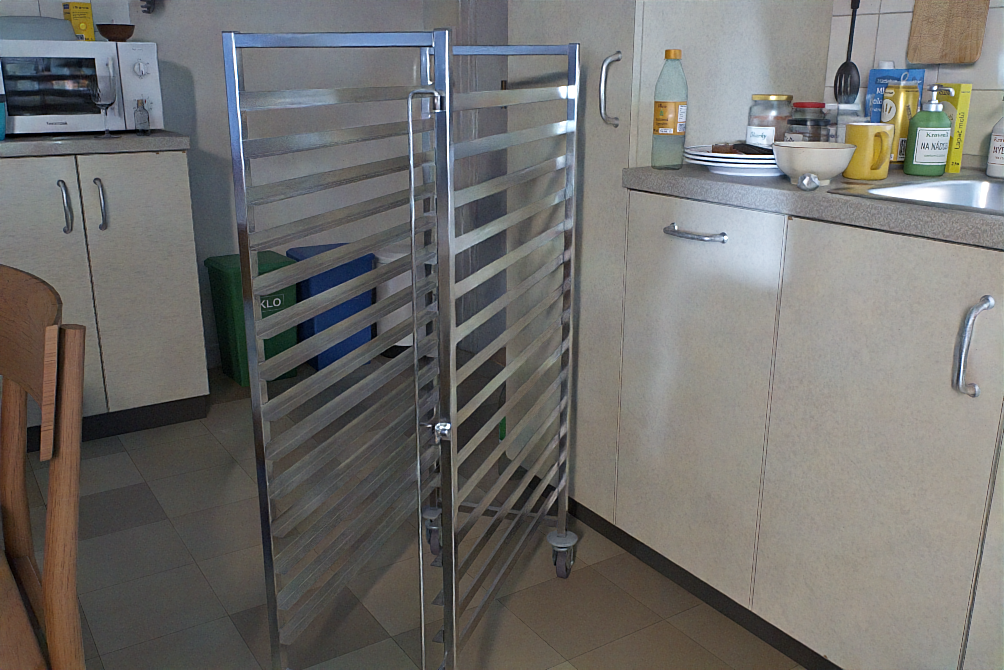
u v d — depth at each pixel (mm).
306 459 1460
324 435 2797
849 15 1992
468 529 1393
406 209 3720
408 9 3517
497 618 1869
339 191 3541
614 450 1996
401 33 1104
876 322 1392
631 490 1967
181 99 3141
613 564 2075
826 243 1447
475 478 1401
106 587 1975
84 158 2493
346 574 1630
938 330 1308
